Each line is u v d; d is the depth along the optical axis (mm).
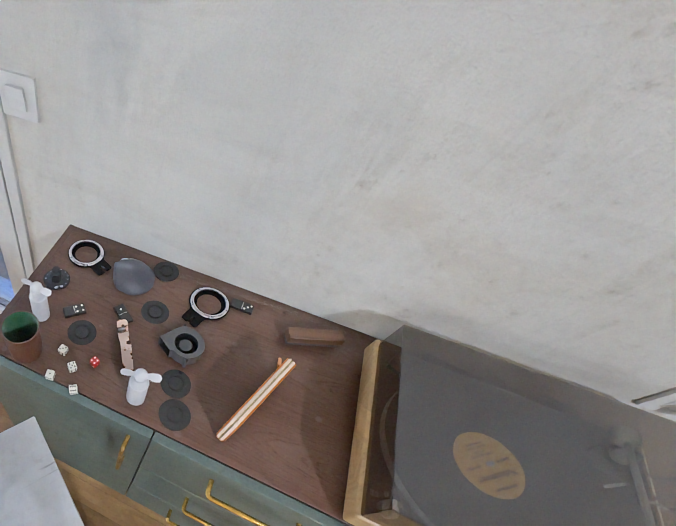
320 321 834
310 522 637
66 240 960
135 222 885
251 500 691
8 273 1355
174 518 1147
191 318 835
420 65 467
